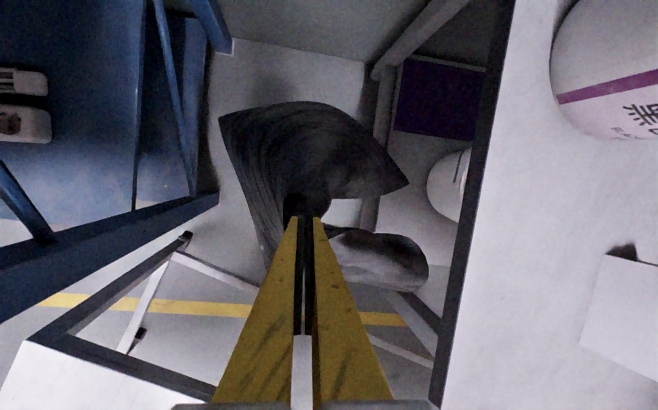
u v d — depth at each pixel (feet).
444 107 3.278
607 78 1.052
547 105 1.288
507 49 1.235
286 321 0.202
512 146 1.291
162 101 3.067
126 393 1.480
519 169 1.309
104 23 1.751
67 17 1.724
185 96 3.089
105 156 1.841
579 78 1.146
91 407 1.467
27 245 1.044
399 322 4.228
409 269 0.399
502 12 1.279
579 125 1.275
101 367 1.449
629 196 1.397
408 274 0.410
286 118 1.093
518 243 1.354
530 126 1.290
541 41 1.248
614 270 1.379
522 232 1.350
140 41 1.789
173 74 2.034
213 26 2.824
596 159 1.350
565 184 1.346
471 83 3.289
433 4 2.192
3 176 0.870
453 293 1.408
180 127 2.313
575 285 1.421
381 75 3.313
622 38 0.978
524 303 1.398
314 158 0.628
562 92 1.235
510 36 1.229
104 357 1.510
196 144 3.161
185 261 3.092
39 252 0.994
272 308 0.212
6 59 1.712
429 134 3.302
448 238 3.491
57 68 1.749
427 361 3.601
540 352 1.444
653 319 1.252
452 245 3.509
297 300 0.259
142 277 2.405
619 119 1.112
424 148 3.318
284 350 0.182
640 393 1.555
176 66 3.043
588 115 1.198
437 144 3.331
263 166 0.950
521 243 1.356
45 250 1.019
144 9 1.794
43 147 1.792
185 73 3.061
